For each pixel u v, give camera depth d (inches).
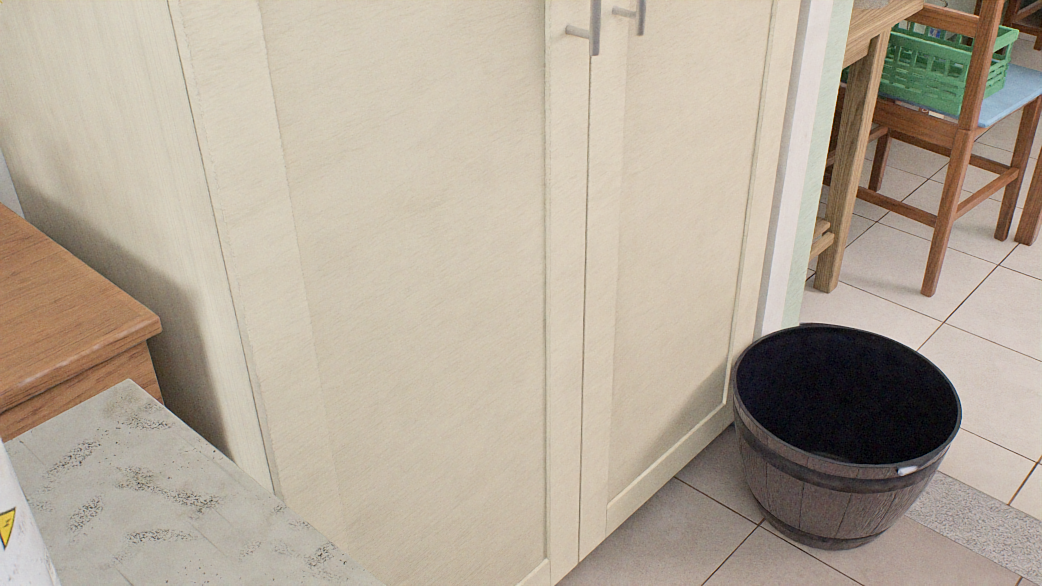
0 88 43.69
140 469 28.96
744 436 67.55
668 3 49.54
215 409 42.56
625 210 53.85
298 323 38.47
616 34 46.76
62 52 37.37
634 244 55.93
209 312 38.45
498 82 42.33
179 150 34.14
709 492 74.78
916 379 71.49
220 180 33.34
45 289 38.36
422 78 38.94
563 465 58.78
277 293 37.10
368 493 46.31
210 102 31.94
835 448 77.05
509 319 49.54
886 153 109.59
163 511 27.58
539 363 53.17
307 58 34.50
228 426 42.37
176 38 31.01
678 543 70.77
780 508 68.10
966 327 91.28
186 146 33.64
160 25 31.23
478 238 45.29
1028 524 71.68
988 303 94.34
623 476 66.27
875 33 76.37
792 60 62.96
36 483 28.56
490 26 40.69
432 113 40.08
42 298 37.85
